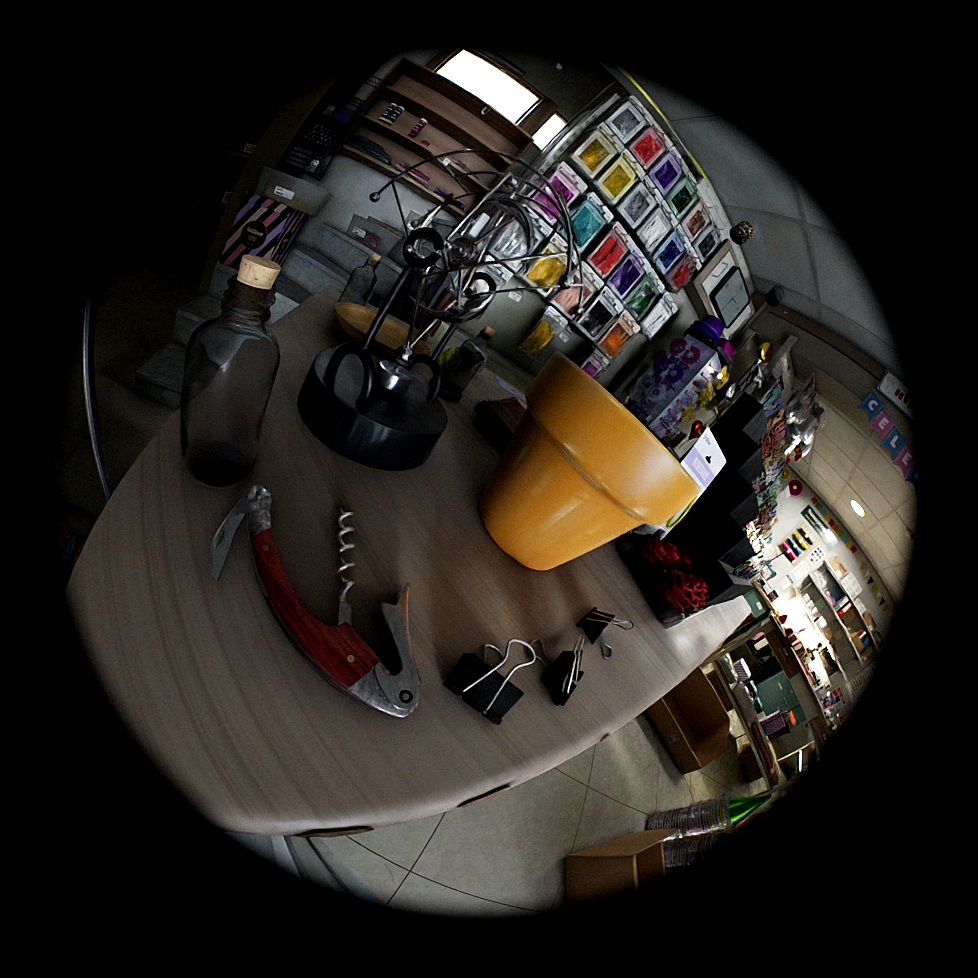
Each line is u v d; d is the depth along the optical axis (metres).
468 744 0.100
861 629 1.684
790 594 2.822
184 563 0.080
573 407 0.150
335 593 0.118
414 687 0.098
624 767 1.001
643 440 0.133
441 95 0.976
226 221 0.966
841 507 2.219
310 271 1.361
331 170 1.213
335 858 0.122
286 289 1.257
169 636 0.061
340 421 0.170
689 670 0.258
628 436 0.135
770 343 1.370
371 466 0.192
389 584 0.139
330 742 0.073
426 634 0.131
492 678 0.118
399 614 0.118
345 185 1.321
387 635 0.118
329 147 0.917
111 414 0.654
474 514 0.228
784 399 1.475
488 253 1.004
